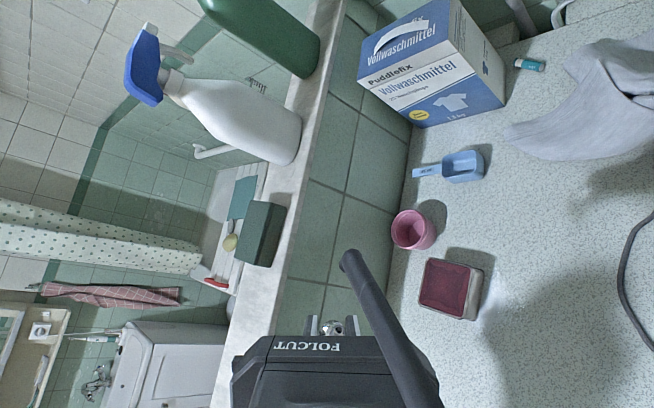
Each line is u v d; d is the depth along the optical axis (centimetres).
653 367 37.0
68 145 177.4
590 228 44.6
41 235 141.0
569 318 43.5
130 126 172.3
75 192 178.7
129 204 195.2
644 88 37.6
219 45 87.7
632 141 41.2
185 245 182.8
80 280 179.1
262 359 19.2
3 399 157.6
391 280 64.6
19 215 140.4
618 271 41.0
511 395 45.6
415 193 66.4
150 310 200.9
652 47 44.9
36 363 165.6
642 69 43.4
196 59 96.7
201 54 93.6
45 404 168.3
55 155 173.7
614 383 38.8
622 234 42.1
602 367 39.9
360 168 61.4
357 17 62.0
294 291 50.9
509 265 50.4
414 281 61.0
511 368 46.5
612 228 43.0
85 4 82.4
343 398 16.3
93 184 184.1
